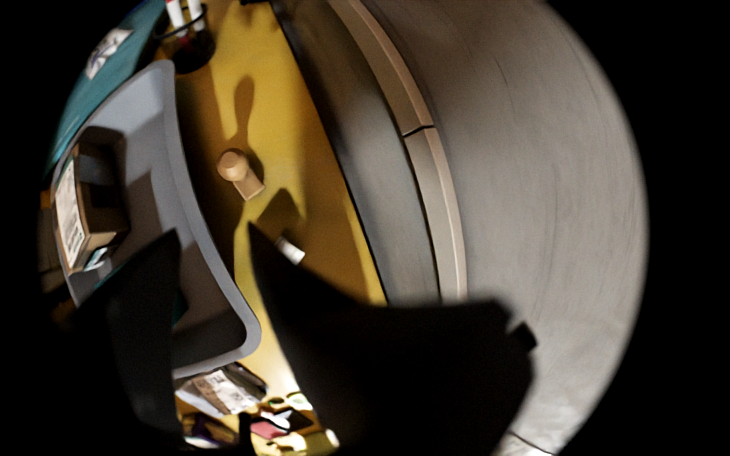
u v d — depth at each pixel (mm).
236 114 189
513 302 99
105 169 91
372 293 293
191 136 169
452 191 123
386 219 240
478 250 124
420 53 83
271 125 209
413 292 250
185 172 121
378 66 107
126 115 90
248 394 198
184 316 182
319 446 241
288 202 231
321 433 289
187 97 153
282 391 251
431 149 112
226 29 142
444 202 123
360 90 162
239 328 173
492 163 86
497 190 91
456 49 61
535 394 61
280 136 216
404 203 191
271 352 239
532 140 55
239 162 138
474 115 81
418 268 216
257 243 52
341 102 203
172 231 51
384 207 232
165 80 87
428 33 66
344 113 210
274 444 254
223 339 163
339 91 194
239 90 183
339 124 235
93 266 82
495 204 96
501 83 53
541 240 69
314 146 234
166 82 89
